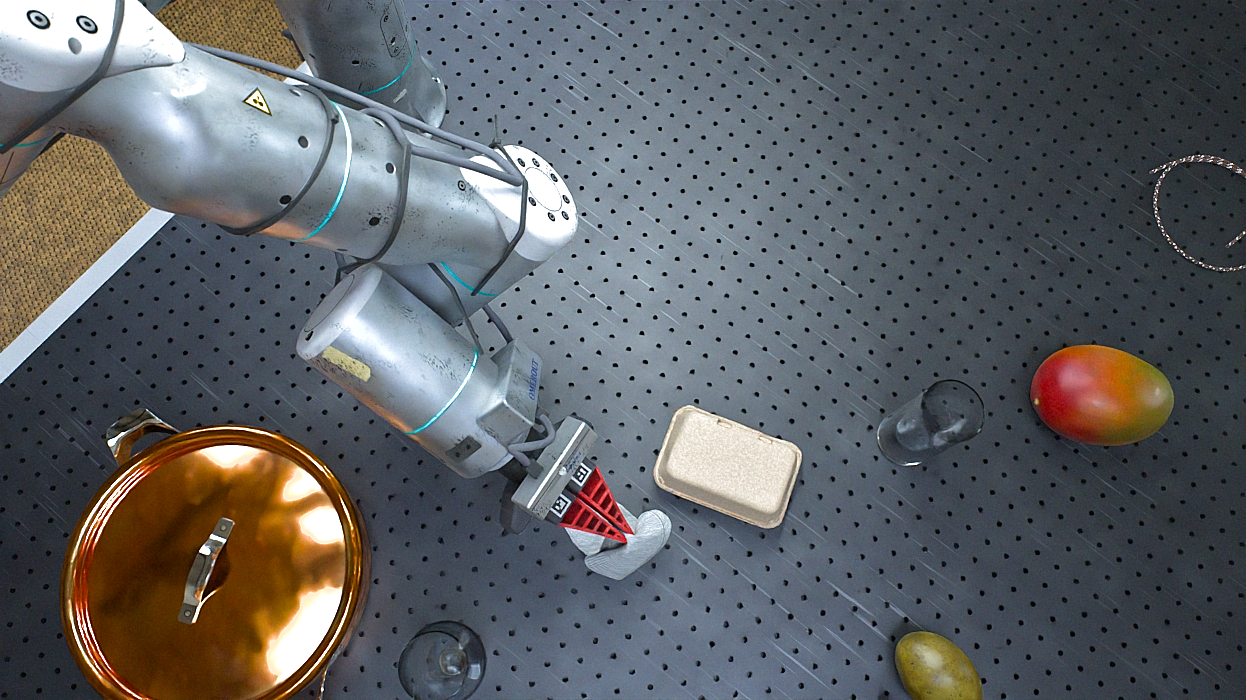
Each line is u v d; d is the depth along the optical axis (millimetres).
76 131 515
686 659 973
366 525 1008
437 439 773
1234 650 984
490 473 1026
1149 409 965
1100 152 1151
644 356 1067
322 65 978
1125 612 993
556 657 972
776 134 1151
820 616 988
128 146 530
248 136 559
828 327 1080
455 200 692
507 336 882
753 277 1097
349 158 616
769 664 973
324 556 914
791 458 966
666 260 1101
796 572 1000
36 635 971
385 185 641
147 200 567
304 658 892
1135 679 975
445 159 666
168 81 523
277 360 1059
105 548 913
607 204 1121
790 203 1125
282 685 877
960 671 907
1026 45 1193
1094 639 985
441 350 755
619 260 1100
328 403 1046
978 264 1106
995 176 1139
